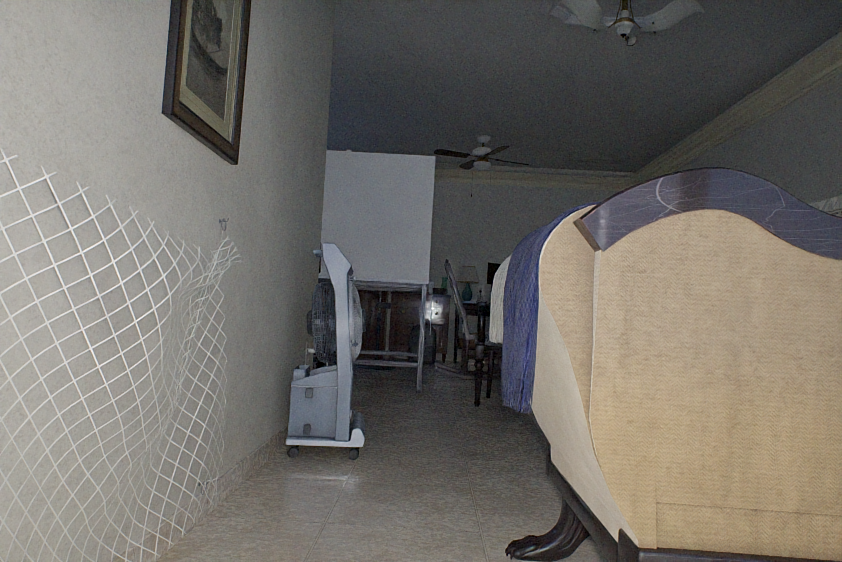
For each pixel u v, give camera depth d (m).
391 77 5.071
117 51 1.140
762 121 4.950
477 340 4.060
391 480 2.170
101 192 1.109
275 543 1.549
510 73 4.853
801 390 0.903
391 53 4.601
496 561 1.512
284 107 2.342
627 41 3.682
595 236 0.890
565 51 4.408
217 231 1.697
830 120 4.103
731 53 4.318
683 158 6.370
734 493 0.912
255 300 2.095
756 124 5.039
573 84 5.011
